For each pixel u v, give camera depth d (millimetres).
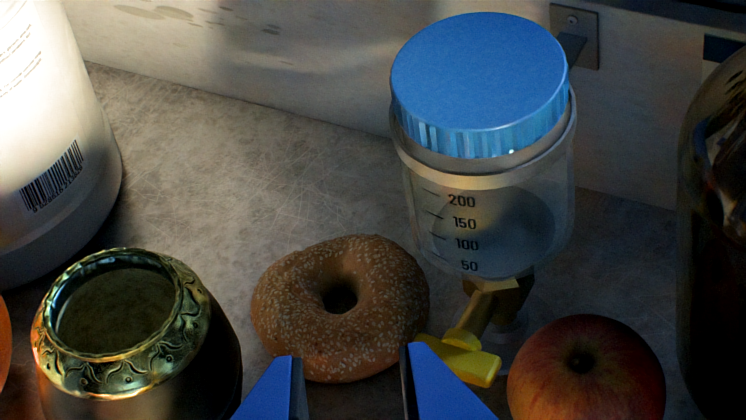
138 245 791
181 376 608
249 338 739
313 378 704
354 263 733
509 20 607
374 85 795
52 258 773
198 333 611
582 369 629
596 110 732
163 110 861
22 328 762
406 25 749
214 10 810
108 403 603
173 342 603
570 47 692
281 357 300
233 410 692
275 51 812
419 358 290
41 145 731
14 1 679
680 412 677
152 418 610
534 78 582
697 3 953
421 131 580
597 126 740
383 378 712
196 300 618
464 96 580
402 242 768
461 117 573
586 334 634
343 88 809
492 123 568
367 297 716
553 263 746
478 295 675
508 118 569
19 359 749
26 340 757
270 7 787
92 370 598
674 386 687
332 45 787
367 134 825
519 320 704
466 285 687
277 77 828
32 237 757
